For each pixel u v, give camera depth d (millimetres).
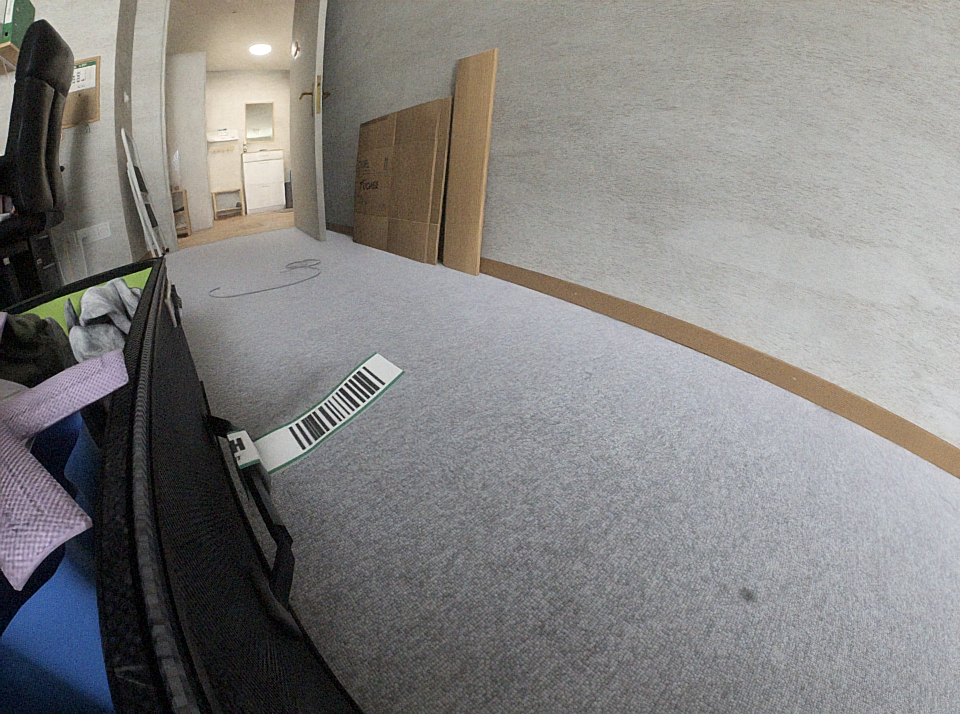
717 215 633
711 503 364
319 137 1532
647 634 233
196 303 921
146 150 1456
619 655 219
